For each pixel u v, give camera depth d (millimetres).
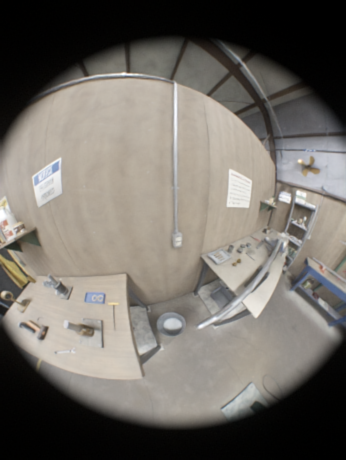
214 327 662
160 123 253
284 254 627
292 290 522
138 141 287
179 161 429
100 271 528
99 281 479
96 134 144
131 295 651
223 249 906
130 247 557
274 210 1449
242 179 657
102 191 345
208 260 772
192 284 1117
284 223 1201
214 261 735
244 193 747
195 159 450
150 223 543
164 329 692
